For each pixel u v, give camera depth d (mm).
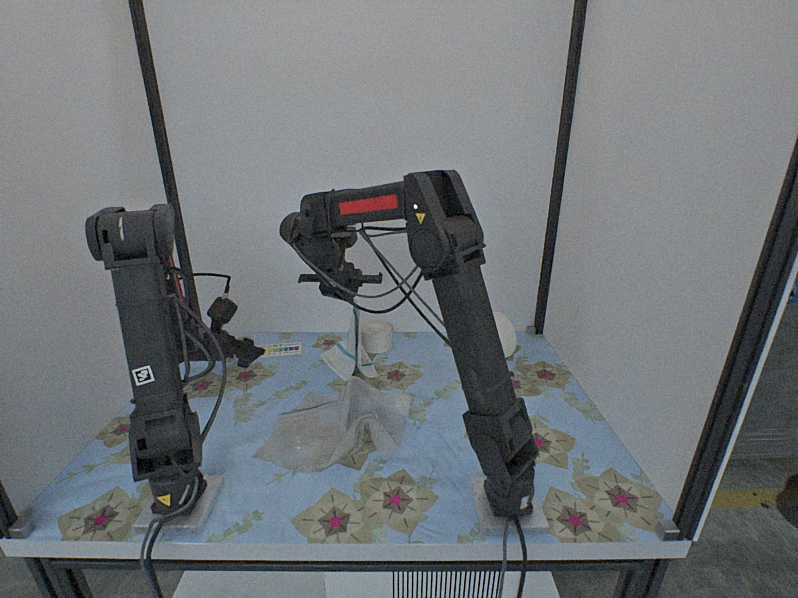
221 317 820
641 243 635
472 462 656
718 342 483
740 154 449
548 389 840
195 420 557
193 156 930
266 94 883
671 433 566
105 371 742
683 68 537
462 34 841
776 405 1417
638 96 639
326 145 921
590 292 804
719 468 479
